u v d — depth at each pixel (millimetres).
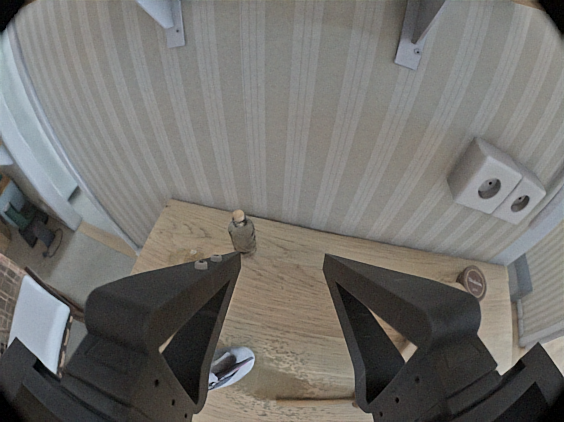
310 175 308
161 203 473
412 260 373
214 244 382
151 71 209
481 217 272
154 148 327
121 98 246
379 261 372
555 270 588
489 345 248
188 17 151
